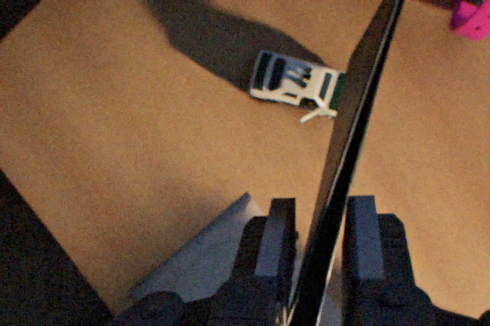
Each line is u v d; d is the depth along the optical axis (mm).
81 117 290
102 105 287
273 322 84
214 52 270
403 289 70
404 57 259
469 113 264
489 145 268
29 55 283
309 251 90
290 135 279
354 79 108
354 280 79
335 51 262
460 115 265
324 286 99
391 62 261
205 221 301
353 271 80
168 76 277
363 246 85
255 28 263
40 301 1134
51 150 299
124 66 278
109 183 301
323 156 280
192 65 273
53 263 1099
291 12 259
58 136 296
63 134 295
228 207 295
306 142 279
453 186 277
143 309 82
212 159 289
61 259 1093
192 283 314
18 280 1124
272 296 84
